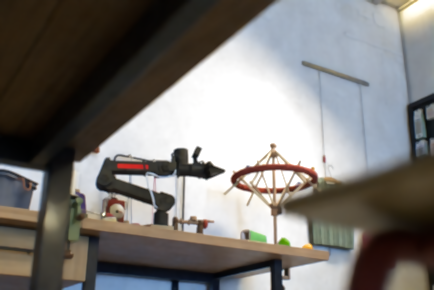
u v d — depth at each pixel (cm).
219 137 341.5
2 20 60.7
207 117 341.5
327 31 421.5
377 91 429.8
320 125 388.0
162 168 235.2
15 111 82.5
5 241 202.4
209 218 320.8
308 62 398.8
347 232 361.4
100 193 292.2
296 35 403.1
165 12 54.2
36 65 69.7
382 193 26.2
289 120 374.8
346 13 439.3
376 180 25.8
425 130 420.9
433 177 24.0
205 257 259.2
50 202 91.1
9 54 67.3
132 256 259.4
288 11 406.4
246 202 337.1
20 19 60.5
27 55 68.1
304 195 29.3
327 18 426.0
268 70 378.8
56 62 69.0
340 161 387.3
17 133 90.4
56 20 60.5
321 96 397.1
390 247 29.4
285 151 364.8
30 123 86.6
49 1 57.4
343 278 357.3
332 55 416.2
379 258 28.8
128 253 252.6
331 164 382.1
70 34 63.1
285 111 375.4
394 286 377.5
